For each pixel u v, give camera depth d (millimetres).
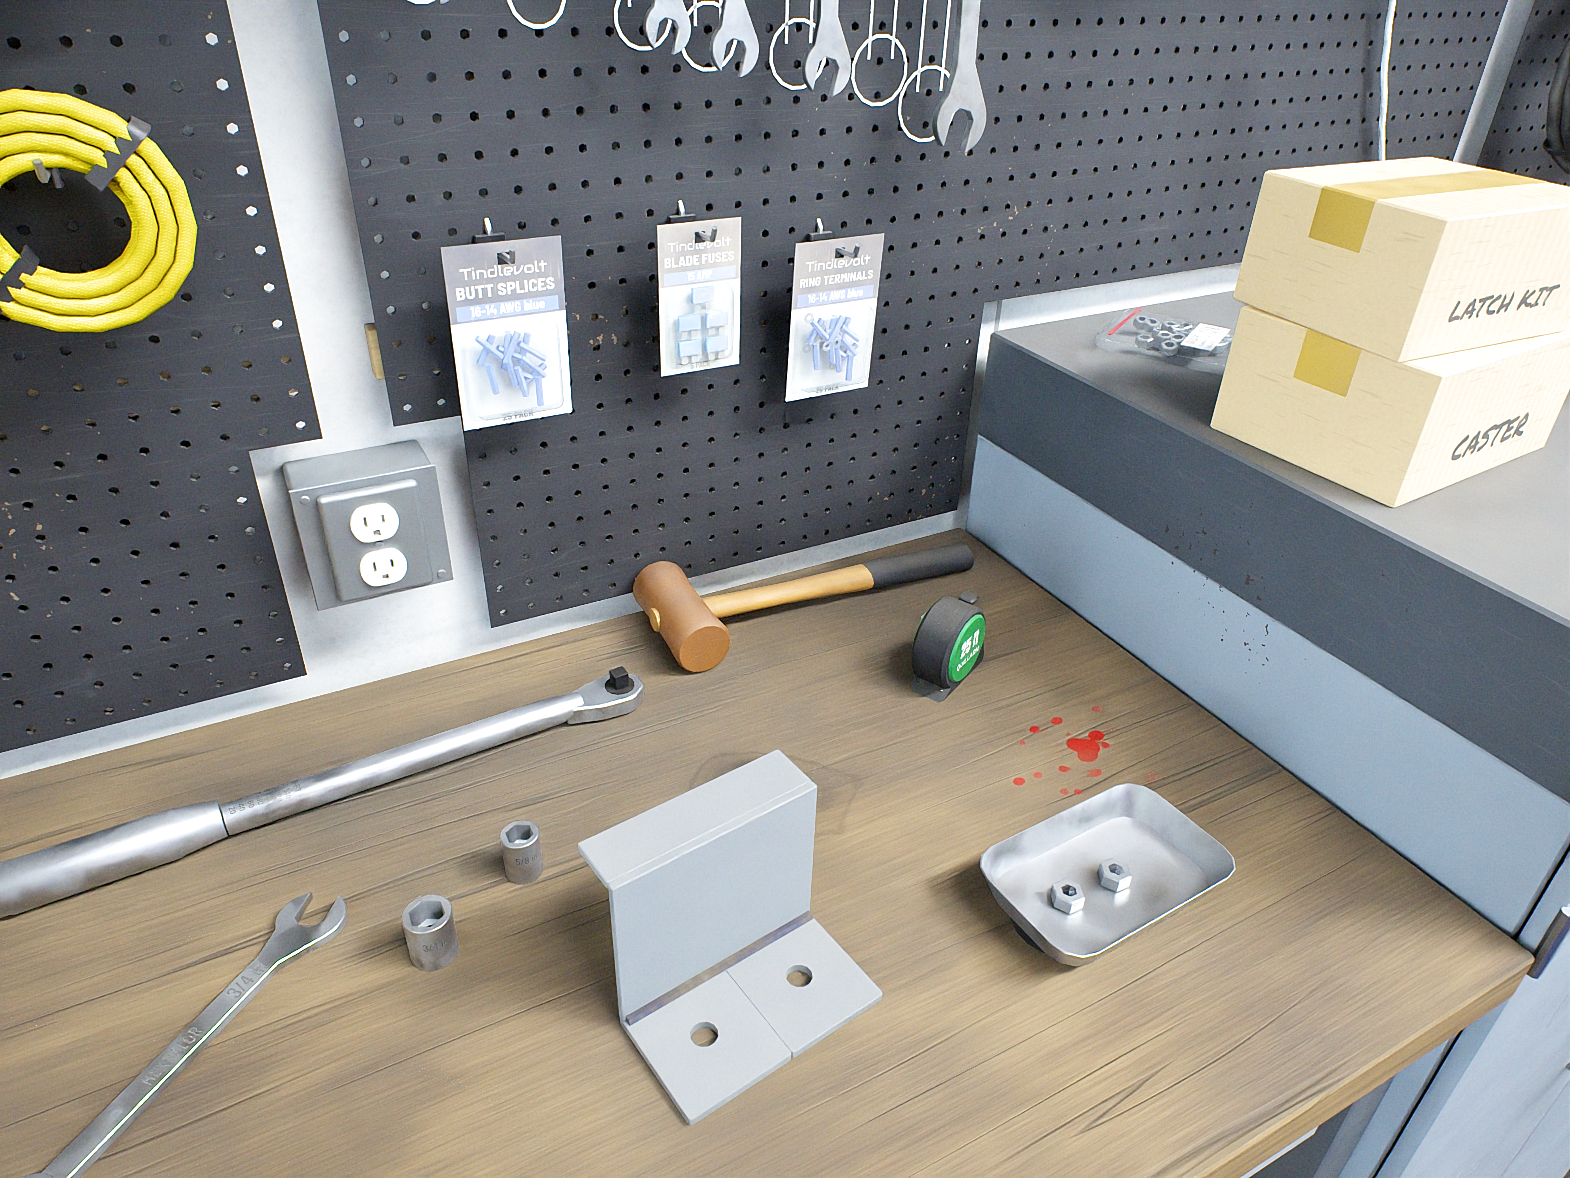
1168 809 758
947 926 704
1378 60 1130
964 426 1098
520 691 900
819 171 880
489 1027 632
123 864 703
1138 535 936
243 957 668
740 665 940
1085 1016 650
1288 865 759
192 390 733
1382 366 732
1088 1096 606
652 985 631
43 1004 636
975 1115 594
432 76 732
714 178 839
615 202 811
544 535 922
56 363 687
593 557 957
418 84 709
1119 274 1100
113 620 806
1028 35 913
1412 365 715
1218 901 729
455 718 868
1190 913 719
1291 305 780
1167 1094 608
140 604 786
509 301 773
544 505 908
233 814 740
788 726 872
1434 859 753
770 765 656
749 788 638
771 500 1024
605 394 885
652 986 632
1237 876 748
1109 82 983
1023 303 1088
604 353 867
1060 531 1026
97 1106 584
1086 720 889
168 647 811
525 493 894
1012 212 996
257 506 792
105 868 698
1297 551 792
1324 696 803
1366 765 784
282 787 759
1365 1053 634
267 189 696
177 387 727
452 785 803
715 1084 599
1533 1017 792
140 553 768
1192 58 1010
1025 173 981
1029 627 1003
